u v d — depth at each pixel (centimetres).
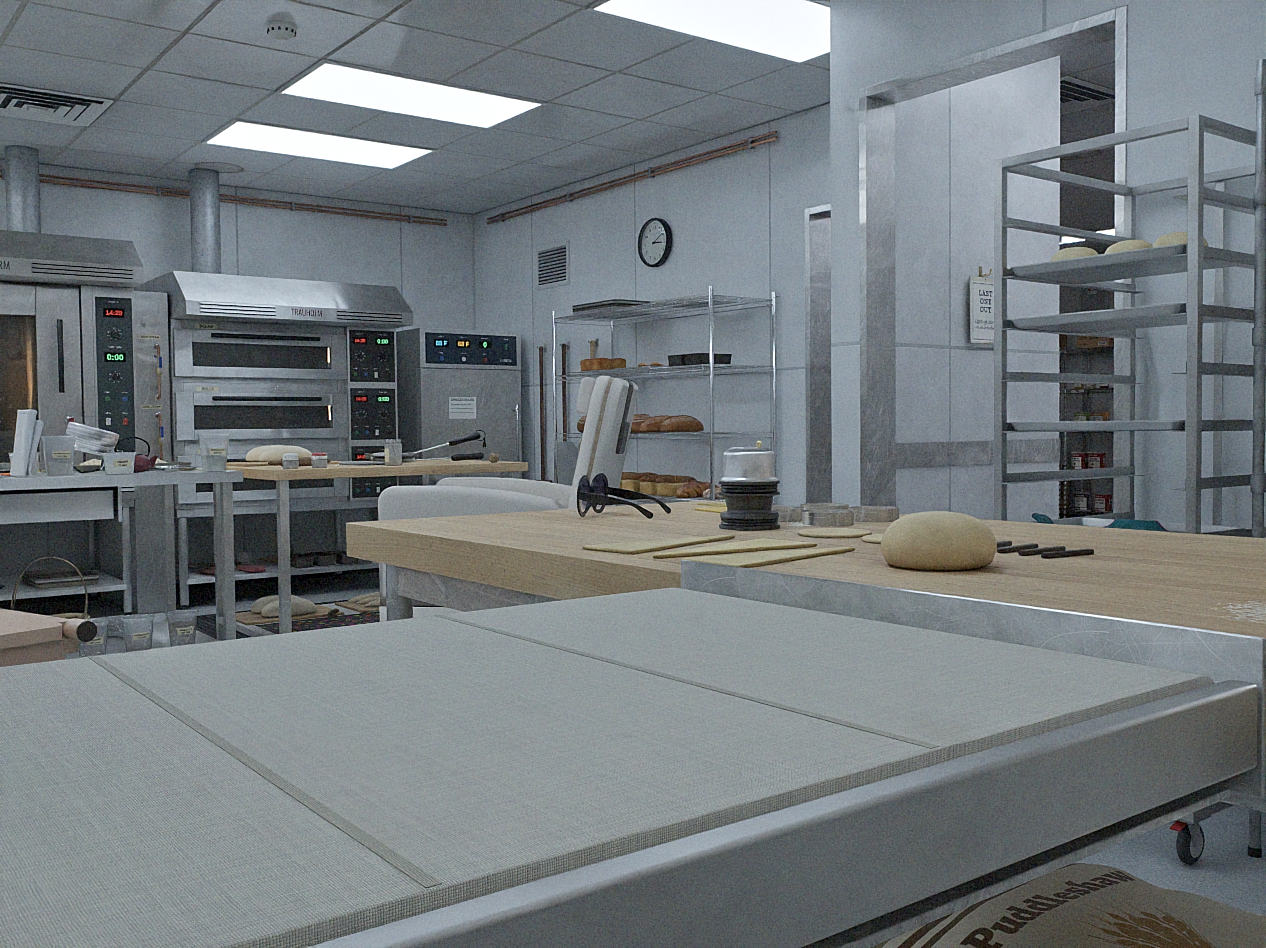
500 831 43.0
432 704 63.0
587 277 770.9
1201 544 141.2
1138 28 341.3
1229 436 323.7
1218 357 321.7
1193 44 328.4
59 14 457.0
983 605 83.8
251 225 787.4
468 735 56.6
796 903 44.8
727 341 661.2
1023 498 495.6
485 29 479.4
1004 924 120.6
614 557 133.6
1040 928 118.8
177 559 763.0
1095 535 153.8
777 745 54.2
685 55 515.7
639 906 40.1
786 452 625.8
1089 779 57.1
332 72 531.9
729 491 167.6
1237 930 122.1
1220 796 69.0
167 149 677.0
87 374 627.4
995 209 302.2
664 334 707.1
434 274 871.8
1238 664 69.3
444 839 42.3
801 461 616.9
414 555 168.3
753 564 122.7
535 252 819.3
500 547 148.5
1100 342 1138.4
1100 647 76.5
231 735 57.0
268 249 794.9
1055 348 507.4
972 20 387.5
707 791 47.5
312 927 35.2
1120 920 121.9
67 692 66.9
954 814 50.6
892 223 435.0
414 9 455.7
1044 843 54.9
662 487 648.2
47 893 37.7
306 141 658.3
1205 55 325.8
